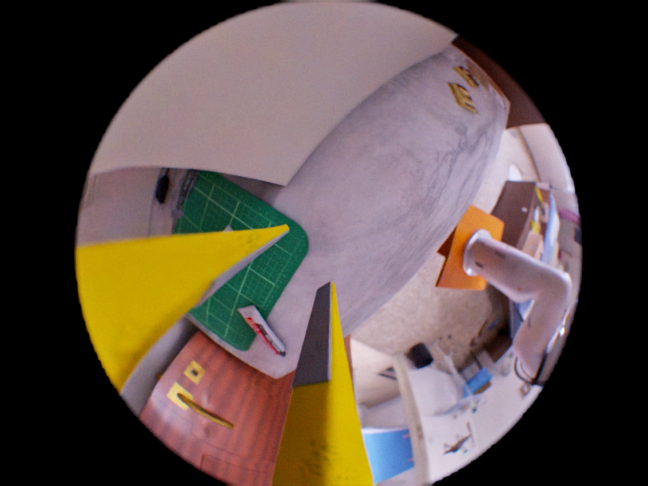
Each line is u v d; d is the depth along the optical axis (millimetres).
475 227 272
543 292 61
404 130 133
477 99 83
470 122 109
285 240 178
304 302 208
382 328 1275
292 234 175
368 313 209
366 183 158
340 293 200
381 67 68
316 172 156
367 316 211
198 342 261
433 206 159
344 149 147
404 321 1245
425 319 1238
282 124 69
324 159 152
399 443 641
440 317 1231
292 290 203
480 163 130
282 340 237
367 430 781
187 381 162
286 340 236
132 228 143
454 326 1278
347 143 144
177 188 162
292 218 173
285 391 378
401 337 1314
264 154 80
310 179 159
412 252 179
